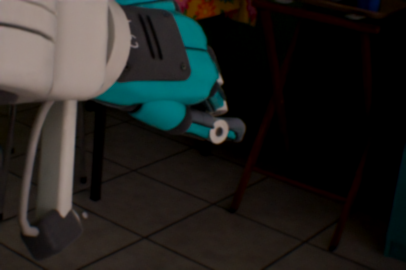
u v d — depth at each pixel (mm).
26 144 3479
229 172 3362
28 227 274
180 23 353
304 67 3307
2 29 234
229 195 3146
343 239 2853
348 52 3163
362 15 2636
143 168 3334
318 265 2662
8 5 236
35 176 3174
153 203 3028
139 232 2800
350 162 3239
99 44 286
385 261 2714
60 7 278
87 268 2541
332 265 2668
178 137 3702
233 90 3562
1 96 248
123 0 346
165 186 3182
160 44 334
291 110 3383
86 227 2804
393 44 3031
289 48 3072
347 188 3259
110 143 3568
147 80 326
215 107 381
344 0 2785
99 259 2601
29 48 241
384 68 3072
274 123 3450
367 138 2857
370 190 3030
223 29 3365
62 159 296
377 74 3096
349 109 3203
